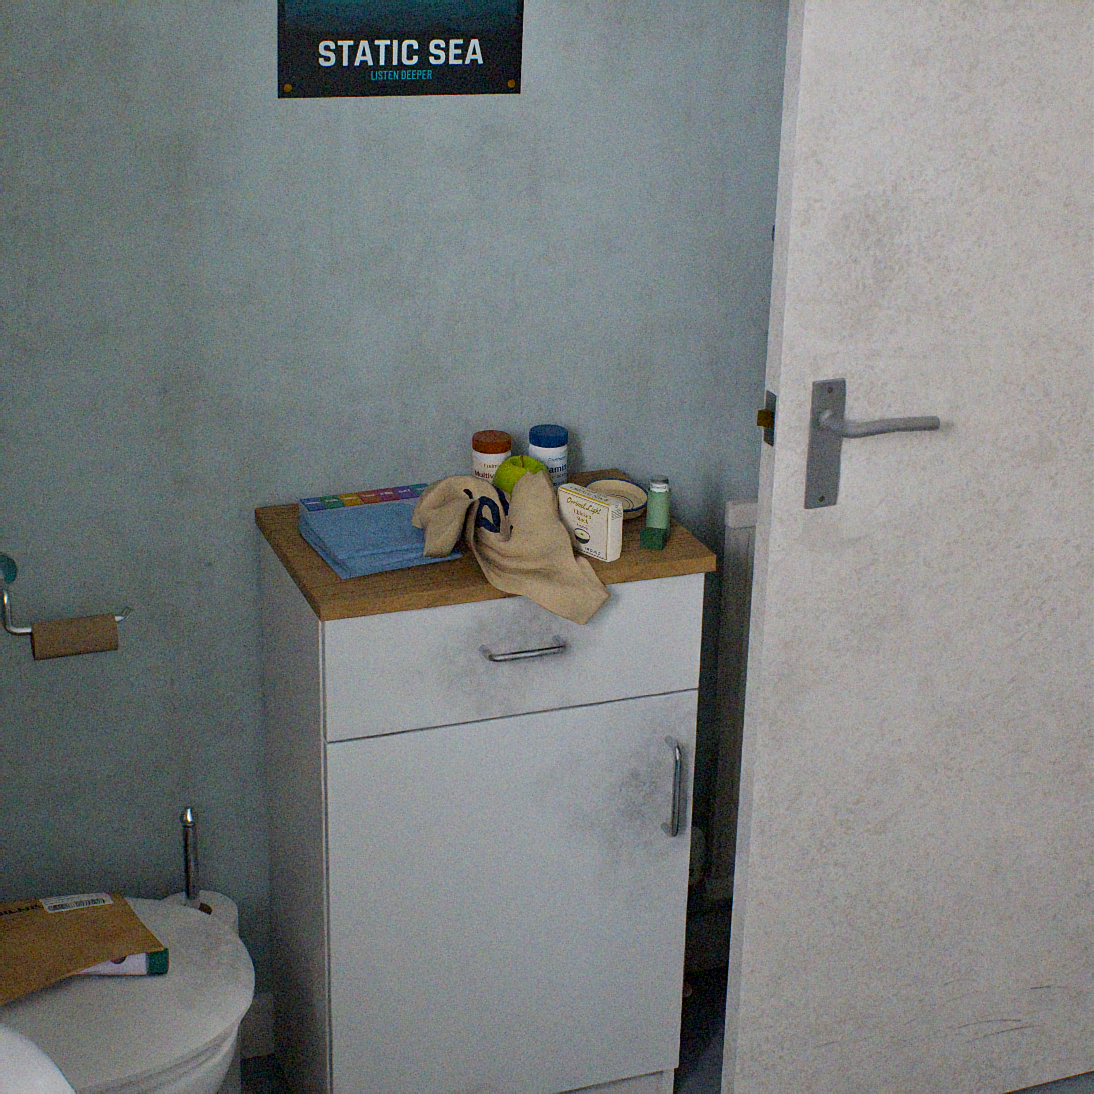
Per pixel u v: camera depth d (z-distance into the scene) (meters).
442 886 2.628
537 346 2.762
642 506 2.674
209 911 2.773
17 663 2.674
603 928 2.736
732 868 3.092
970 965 2.823
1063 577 2.647
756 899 2.646
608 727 2.628
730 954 2.703
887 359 2.434
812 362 2.398
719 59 2.706
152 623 2.717
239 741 2.820
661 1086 2.891
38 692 2.698
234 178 2.548
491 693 2.553
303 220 2.595
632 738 2.646
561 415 2.810
